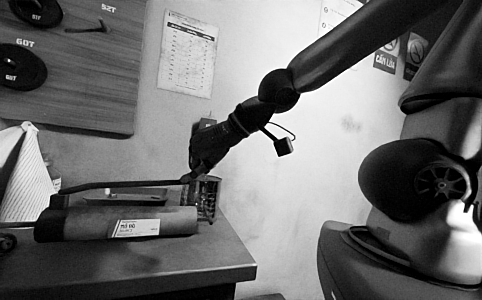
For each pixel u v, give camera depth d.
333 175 0.969
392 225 0.245
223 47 0.729
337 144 0.963
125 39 0.601
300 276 0.942
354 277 0.182
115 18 0.588
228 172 0.773
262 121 0.302
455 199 0.188
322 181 0.947
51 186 0.387
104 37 0.582
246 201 0.810
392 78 1.068
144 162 0.663
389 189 0.220
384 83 1.049
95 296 0.220
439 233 0.183
